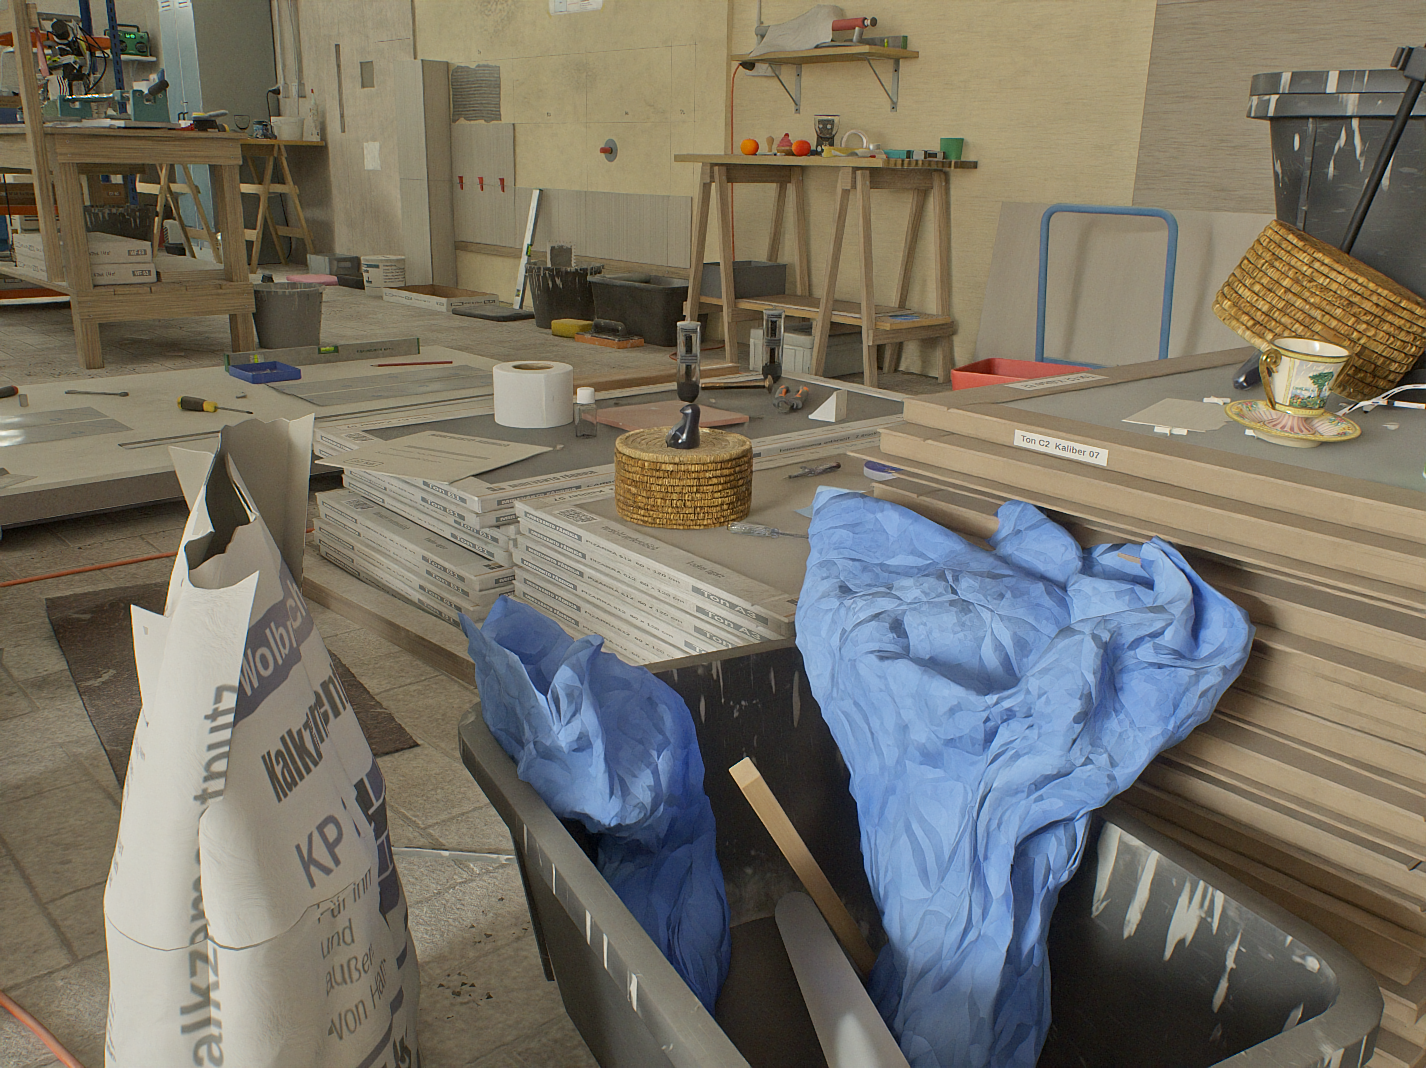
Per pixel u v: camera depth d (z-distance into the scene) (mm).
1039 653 927
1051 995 949
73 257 4067
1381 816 887
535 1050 1051
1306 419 1106
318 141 7512
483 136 6197
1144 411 1202
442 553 1954
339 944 778
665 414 2375
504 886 1285
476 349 4796
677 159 4442
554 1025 1081
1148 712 828
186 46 7636
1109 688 848
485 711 1037
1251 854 987
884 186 3993
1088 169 3807
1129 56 3640
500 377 2299
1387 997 919
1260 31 3340
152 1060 709
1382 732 918
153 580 2166
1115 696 845
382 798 883
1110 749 830
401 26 6625
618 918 781
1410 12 3065
